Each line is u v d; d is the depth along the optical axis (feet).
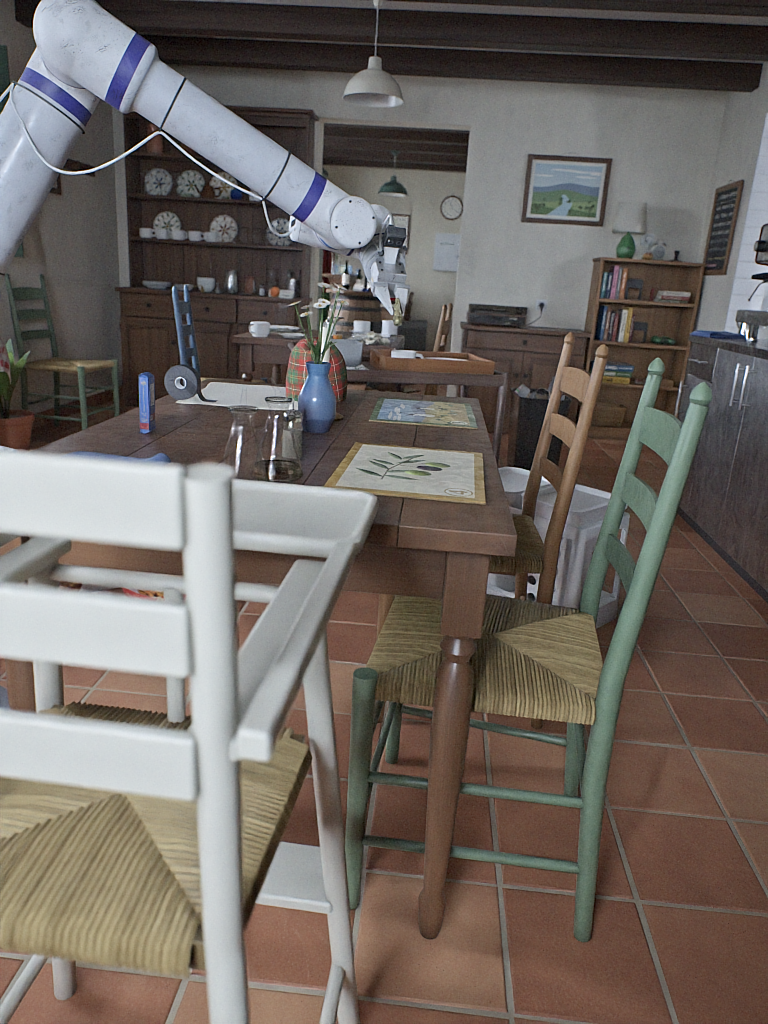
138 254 18.484
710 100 16.810
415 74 15.655
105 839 2.169
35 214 4.761
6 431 12.474
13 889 1.999
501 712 3.800
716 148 17.081
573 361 17.325
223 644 1.524
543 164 17.434
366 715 3.858
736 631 8.145
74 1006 3.604
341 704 6.283
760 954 4.135
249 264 18.626
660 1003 3.812
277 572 3.536
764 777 5.676
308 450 4.506
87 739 1.634
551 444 13.200
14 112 4.457
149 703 6.118
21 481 1.421
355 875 4.182
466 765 5.591
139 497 1.403
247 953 3.941
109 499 1.411
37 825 2.212
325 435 4.954
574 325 18.483
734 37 12.922
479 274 18.305
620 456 16.476
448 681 3.583
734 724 6.359
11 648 1.560
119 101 4.279
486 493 3.828
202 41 15.558
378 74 11.504
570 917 4.299
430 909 4.005
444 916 4.250
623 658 3.609
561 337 17.191
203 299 17.557
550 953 4.057
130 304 17.728
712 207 17.096
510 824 5.010
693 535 11.333
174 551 3.546
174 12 13.500
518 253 18.096
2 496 1.435
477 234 18.039
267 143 4.589
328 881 3.089
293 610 2.254
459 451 4.664
